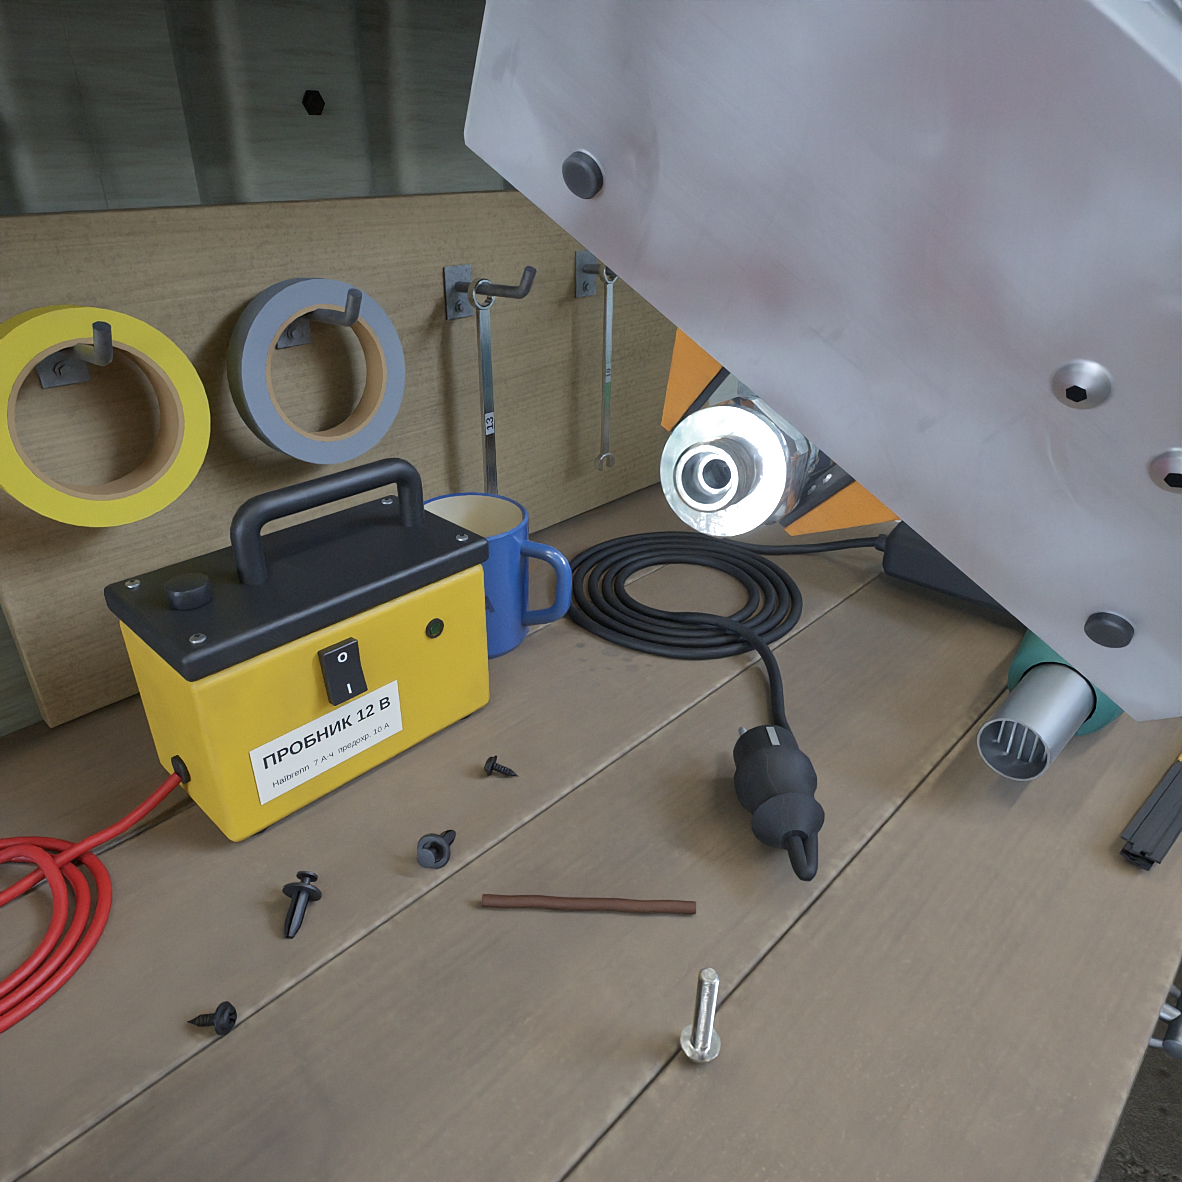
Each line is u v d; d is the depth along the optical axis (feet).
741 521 0.564
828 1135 1.021
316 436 1.711
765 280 0.365
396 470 1.513
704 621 1.981
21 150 1.379
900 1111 1.048
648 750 1.644
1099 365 0.302
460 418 2.144
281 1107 1.040
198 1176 0.970
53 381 1.455
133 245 1.478
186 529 1.724
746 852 1.417
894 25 0.260
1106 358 0.299
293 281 1.614
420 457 2.094
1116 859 1.417
